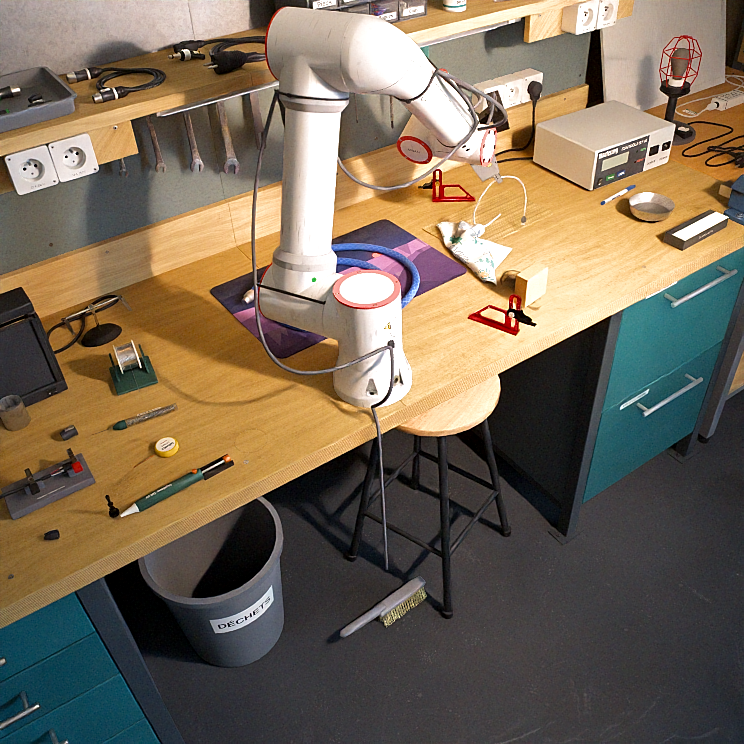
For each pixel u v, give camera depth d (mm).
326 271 1294
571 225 1806
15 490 1186
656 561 2106
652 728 1748
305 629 1998
